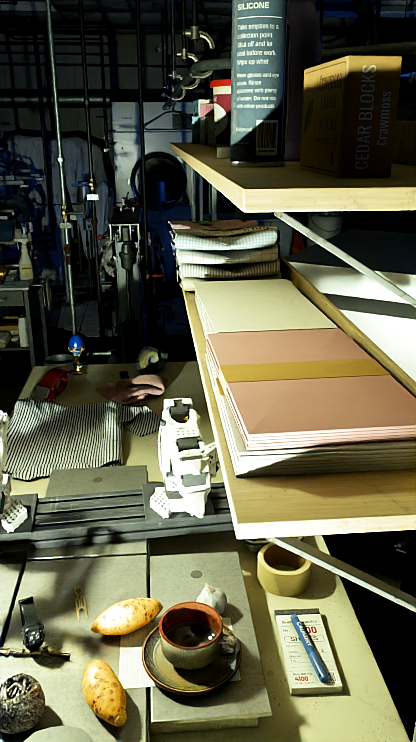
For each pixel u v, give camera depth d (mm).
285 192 476
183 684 892
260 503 612
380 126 552
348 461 660
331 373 795
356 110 545
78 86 7937
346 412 688
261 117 707
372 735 886
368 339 926
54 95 3176
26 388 2073
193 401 1970
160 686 885
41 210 7056
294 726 899
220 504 1269
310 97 638
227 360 843
